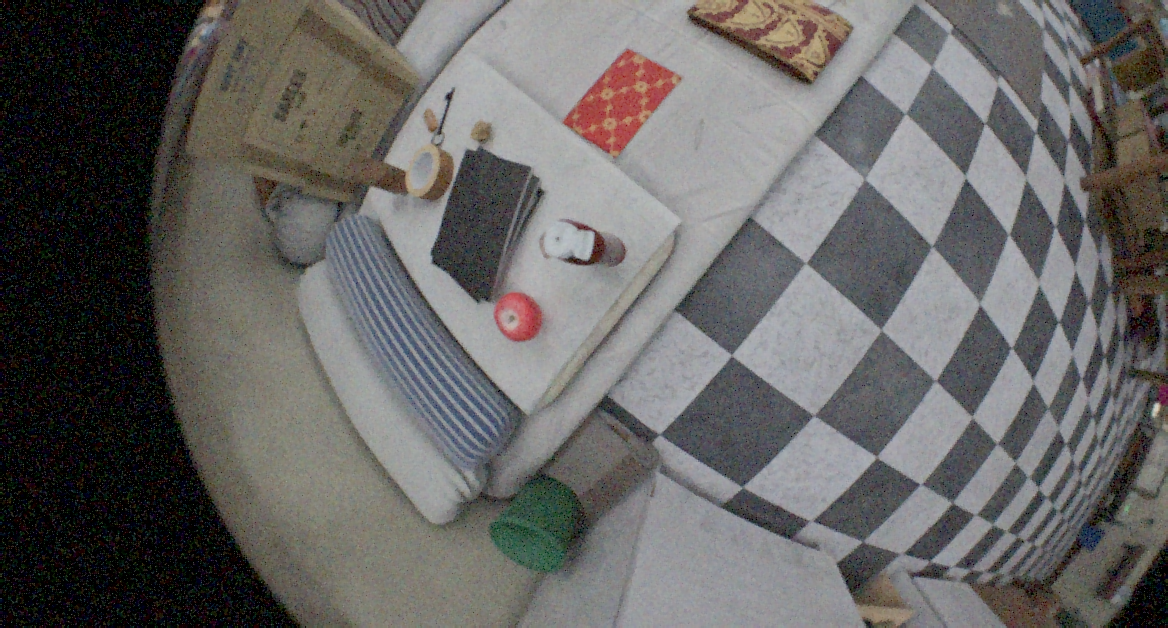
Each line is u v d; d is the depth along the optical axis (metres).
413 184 0.468
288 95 0.217
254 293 0.225
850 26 0.568
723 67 0.597
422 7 0.631
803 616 0.283
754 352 0.643
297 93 0.242
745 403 0.635
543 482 0.531
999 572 0.531
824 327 0.647
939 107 0.688
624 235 0.507
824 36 0.558
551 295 0.501
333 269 0.391
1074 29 0.775
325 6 0.188
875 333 0.646
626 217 0.509
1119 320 0.635
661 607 0.229
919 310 0.649
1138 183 0.384
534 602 0.321
